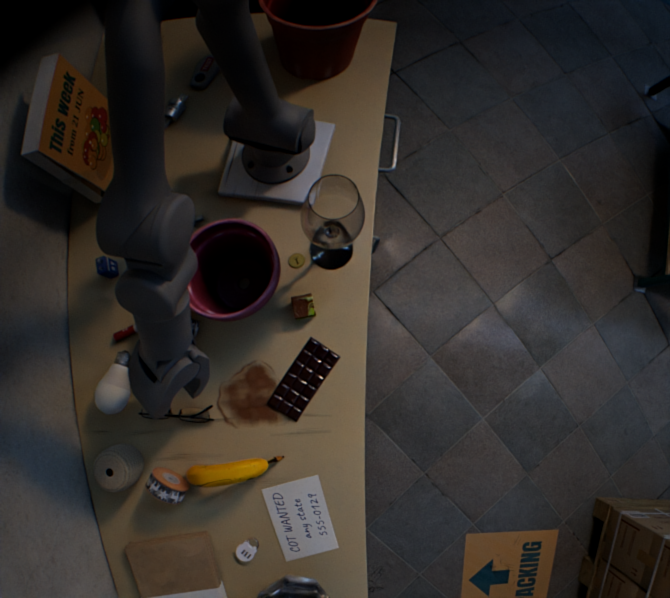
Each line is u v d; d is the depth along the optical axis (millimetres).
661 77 1030
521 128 1089
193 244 380
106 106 242
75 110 197
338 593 801
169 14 218
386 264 1242
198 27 117
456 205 1198
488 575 1970
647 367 1729
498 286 1389
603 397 1735
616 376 1706
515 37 860
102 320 448
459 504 1761
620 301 1547
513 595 2073
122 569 632
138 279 253
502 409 1627
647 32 887
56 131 190
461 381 1526
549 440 1753
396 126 523
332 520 732
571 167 1211
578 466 1857
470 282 1355
